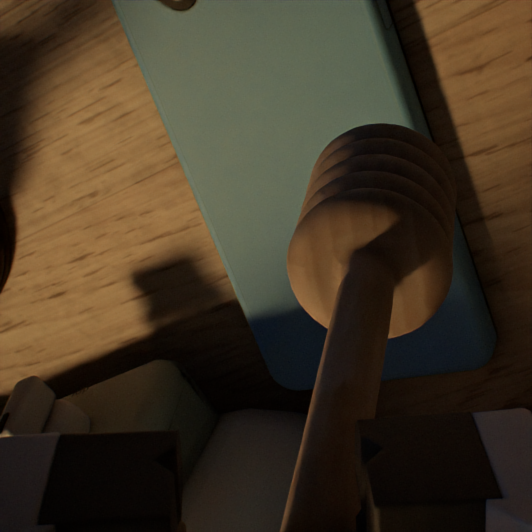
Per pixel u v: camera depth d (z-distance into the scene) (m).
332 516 0.118
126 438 0.110
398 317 0.170
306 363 0.409
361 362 0.142
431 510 0.100
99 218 0.412
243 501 0.384
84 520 0.098
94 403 0.416
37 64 0.389
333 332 0.149
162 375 0.407
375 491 0.102
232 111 0.370
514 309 0.392
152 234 0.410
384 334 0.152
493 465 0.105
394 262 0.166
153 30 0.363
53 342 0.443
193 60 0.365
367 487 0.106
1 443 0.110
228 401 0.437
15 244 0.426
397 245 0.166
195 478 0.396
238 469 0.396
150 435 0.111
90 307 0.431
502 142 0.365
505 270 0.386
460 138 0.368
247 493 0.386
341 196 0.165
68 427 0.397
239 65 0.362
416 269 0.167
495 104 0.360
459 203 0.378
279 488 0.389
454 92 0.361
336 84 0.358
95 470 0.105
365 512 0.112
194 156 0.381
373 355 0.145
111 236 0.415
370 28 0.347
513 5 0.345
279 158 0.374
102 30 0.378
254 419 0.416
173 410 0.400
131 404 0.402
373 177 0.170
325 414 0.133
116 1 0.362
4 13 0.383
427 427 0.111
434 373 0.400
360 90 0.357
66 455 0.108
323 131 0.366
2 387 0.460
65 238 0.419
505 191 0.373
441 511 0.100
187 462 0.398
